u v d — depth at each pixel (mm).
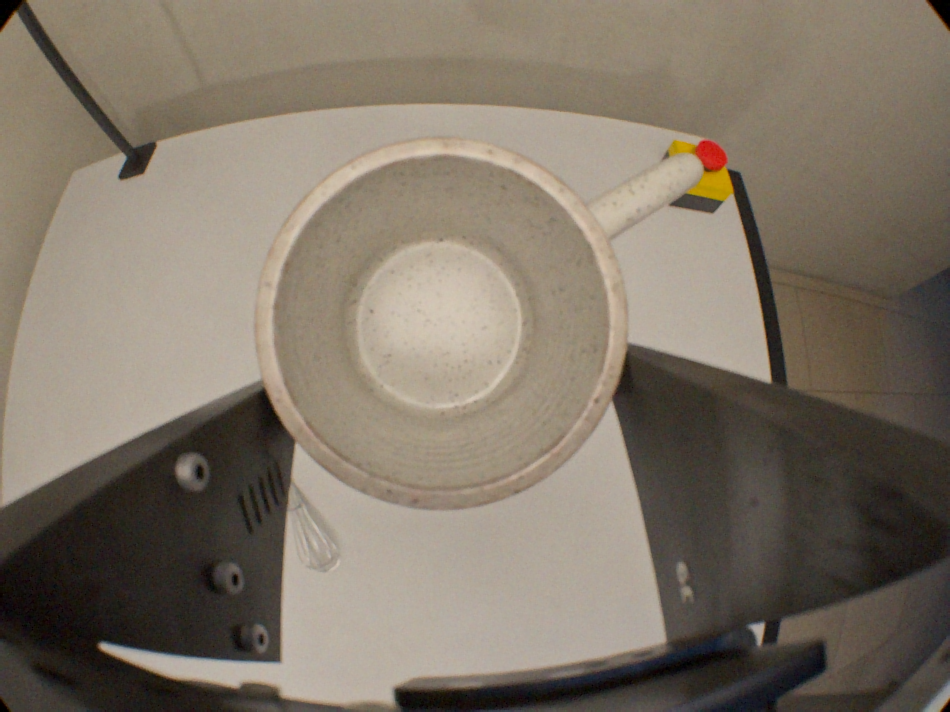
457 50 624
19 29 186
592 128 484
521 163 89
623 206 95
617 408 104
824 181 777
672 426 73
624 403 99
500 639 344
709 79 601
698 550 62
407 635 342
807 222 969
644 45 563
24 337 393
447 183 105
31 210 444
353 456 95
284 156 461
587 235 92
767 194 900
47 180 468
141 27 421
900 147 538
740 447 51
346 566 356
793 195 872
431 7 527
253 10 479
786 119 633
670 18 490
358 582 353
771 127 672
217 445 68
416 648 339
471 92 730
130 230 435
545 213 100
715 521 57
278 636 74
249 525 74
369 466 95
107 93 547
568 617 350
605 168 468
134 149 438
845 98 503
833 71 455
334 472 91
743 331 424
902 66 331
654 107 711
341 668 329
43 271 420
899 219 787
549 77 677
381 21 552
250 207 442
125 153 425
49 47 183
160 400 384
